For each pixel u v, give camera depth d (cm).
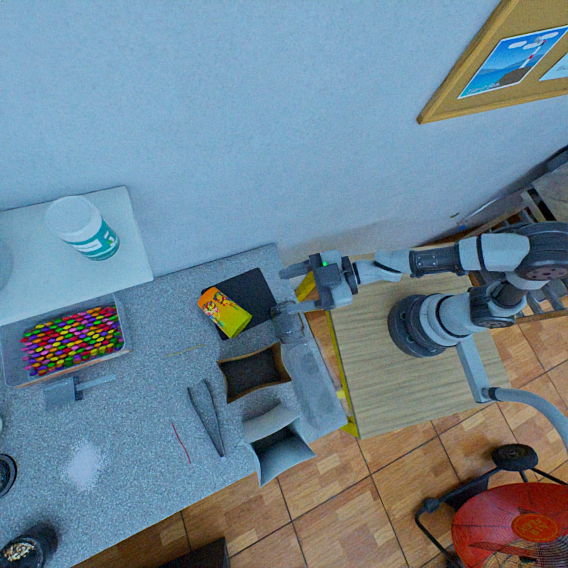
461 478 158.8
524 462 147.1
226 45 31.2
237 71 34.3
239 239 78.3
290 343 80.8
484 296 55.7
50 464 63.6
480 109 60.4
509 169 113.3
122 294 77.1
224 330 73.4
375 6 33.4
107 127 34.6
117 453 66.2
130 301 76.9
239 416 72.9
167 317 77.3
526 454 150.0
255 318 81.1
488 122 70.4
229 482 68.2
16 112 29.4
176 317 77.7
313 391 77.9
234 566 130.3
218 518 134.7
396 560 141.7
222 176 51.2
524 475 153.5
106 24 25.7
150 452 67.4
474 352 72.1
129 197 44.7
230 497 138.0
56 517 61.0
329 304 48.3
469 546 129.6
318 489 145.3
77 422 66.7
